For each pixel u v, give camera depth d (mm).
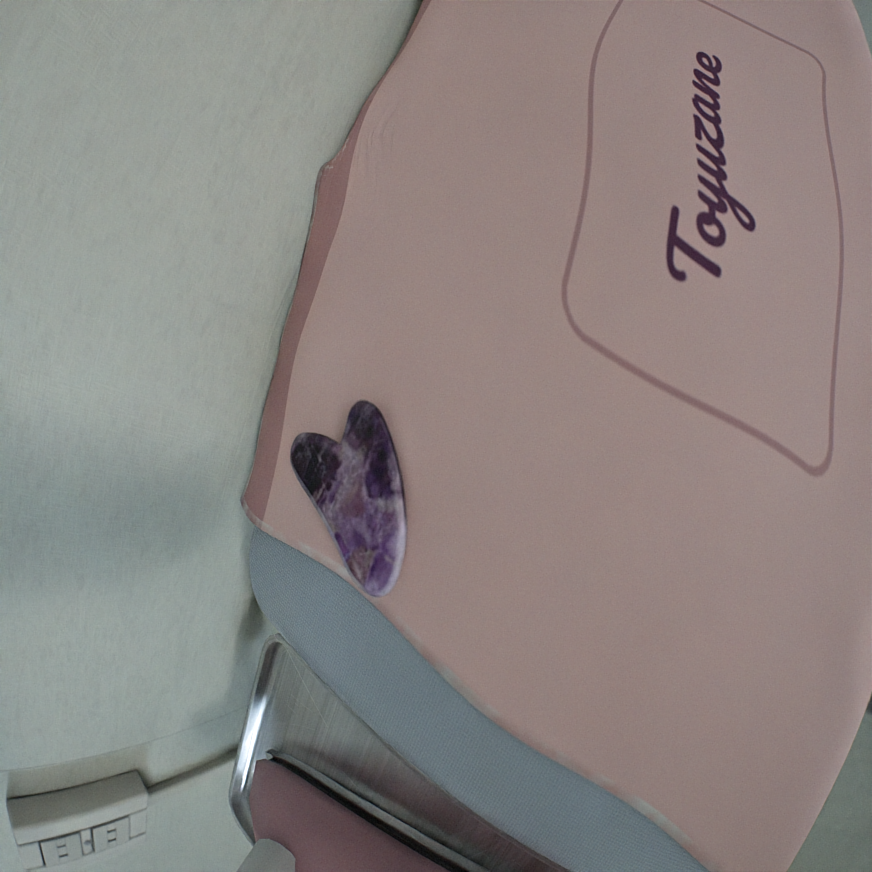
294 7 178
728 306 106
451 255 175
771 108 96
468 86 187
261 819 150
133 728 190
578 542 126
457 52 196
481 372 158
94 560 158
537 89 165
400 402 175
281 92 193
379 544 160
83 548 152
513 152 166
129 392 164
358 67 235
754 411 96
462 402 160
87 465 149
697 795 77
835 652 56
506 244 161
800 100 85
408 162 199
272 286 230
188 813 248
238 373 224
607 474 125
